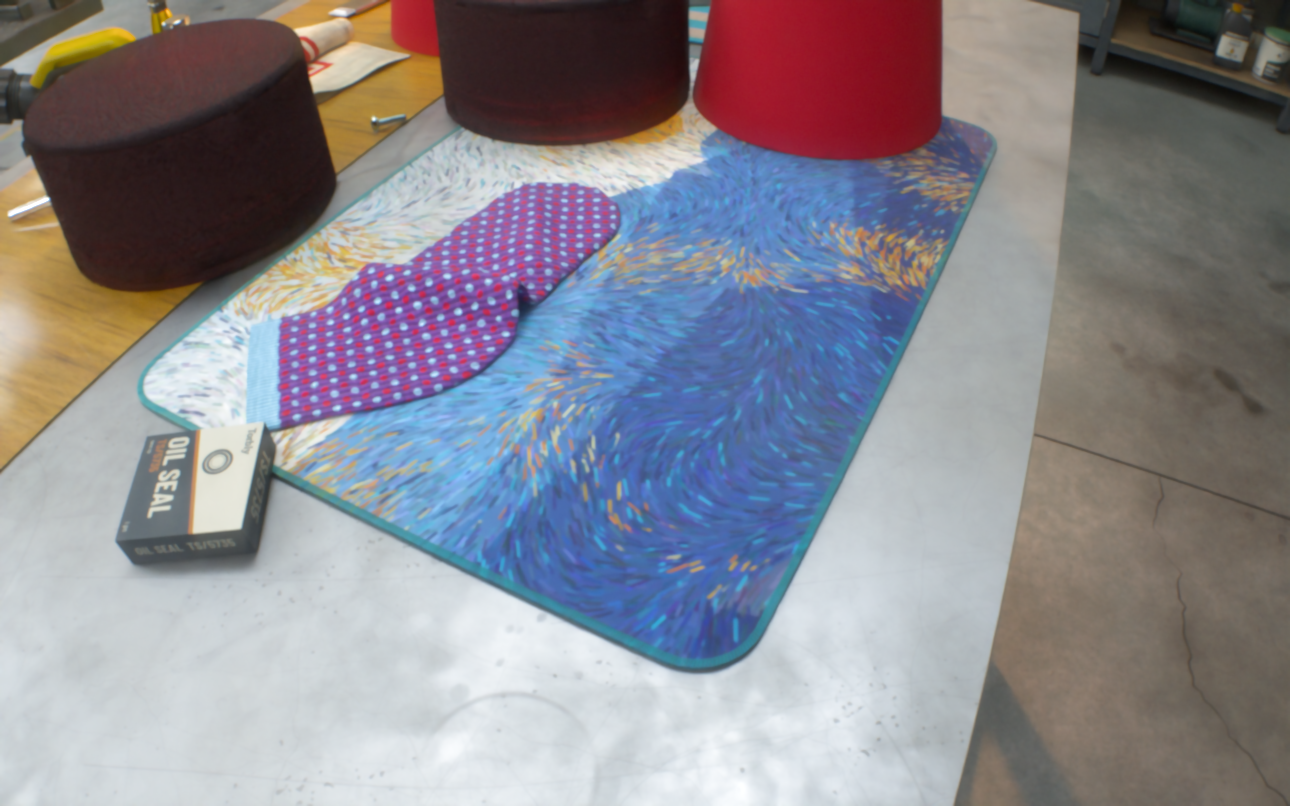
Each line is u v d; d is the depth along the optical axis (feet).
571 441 1.340
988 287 1.614
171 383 1.449
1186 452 5.138
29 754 0.994
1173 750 3.823
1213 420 5.330
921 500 1.267
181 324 1.577
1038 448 5.173
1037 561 4.612
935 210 1.777
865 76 1.793
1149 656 4.182
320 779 0.992
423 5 2.290
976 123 2.086
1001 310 1.567
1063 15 2.717
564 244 1.664
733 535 1.218
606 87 1.879
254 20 1.772
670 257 1.657
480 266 1.626
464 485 1.284
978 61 2.370
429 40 2.349
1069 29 2.621
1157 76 9.283
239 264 1.676
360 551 1.218
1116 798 3.687
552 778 0.997
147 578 1.185
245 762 1.003
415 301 1.506
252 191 1.610
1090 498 4.901
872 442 1.346
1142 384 5.562
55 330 1.578
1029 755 3.865
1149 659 4.170
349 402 1.386
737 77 1.899
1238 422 5.317
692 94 2.131
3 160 8.312
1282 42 7.884
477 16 1.776
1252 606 4.349
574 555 1.199
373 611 1.152
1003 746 3.904
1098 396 5.481
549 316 1.542
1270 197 7.418
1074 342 5.848
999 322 1.543
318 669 1.092
